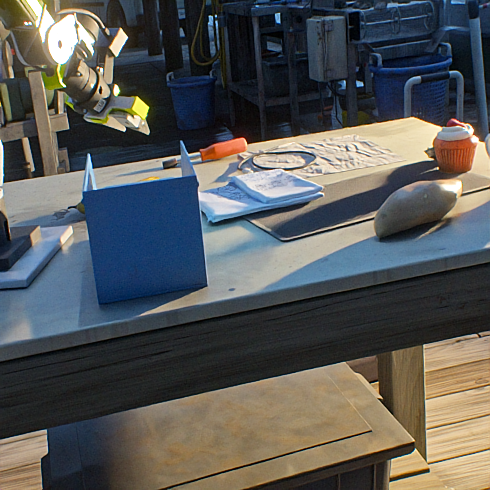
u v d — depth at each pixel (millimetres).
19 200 1466
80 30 1273
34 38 1195
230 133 6501
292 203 1229
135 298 962
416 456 1671
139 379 937
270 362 972
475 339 2724
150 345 928
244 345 958
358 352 999
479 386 2445
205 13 8839
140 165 1631
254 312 951
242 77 6759
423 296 999
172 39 11055
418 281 992
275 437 1350
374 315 990
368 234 1088
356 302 979
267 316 955
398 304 994
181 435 1387
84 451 1375
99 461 1341
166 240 948
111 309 938
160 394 948
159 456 1335
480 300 1021
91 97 1314
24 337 891
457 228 1073
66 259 1125
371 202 1212
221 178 1461
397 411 1830
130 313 921
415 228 1090
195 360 948
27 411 914
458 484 2018
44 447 2380
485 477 2034
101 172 1609
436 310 1009
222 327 945
